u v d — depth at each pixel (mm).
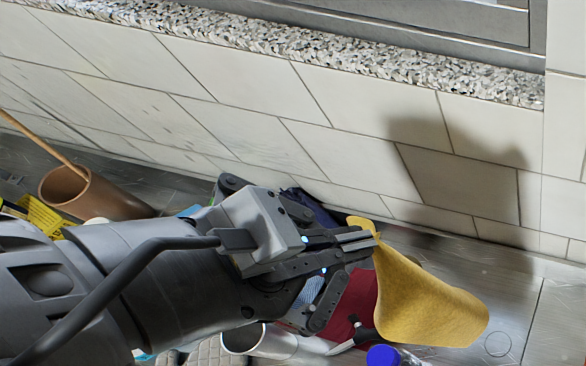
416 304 408
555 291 792
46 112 690
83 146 794
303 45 412
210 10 427
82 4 430
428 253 818
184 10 427
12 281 135
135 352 716
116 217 774
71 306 148
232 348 657
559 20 306
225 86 491
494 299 787
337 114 487
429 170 554
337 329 767
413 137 492
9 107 709
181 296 185
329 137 539
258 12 420
